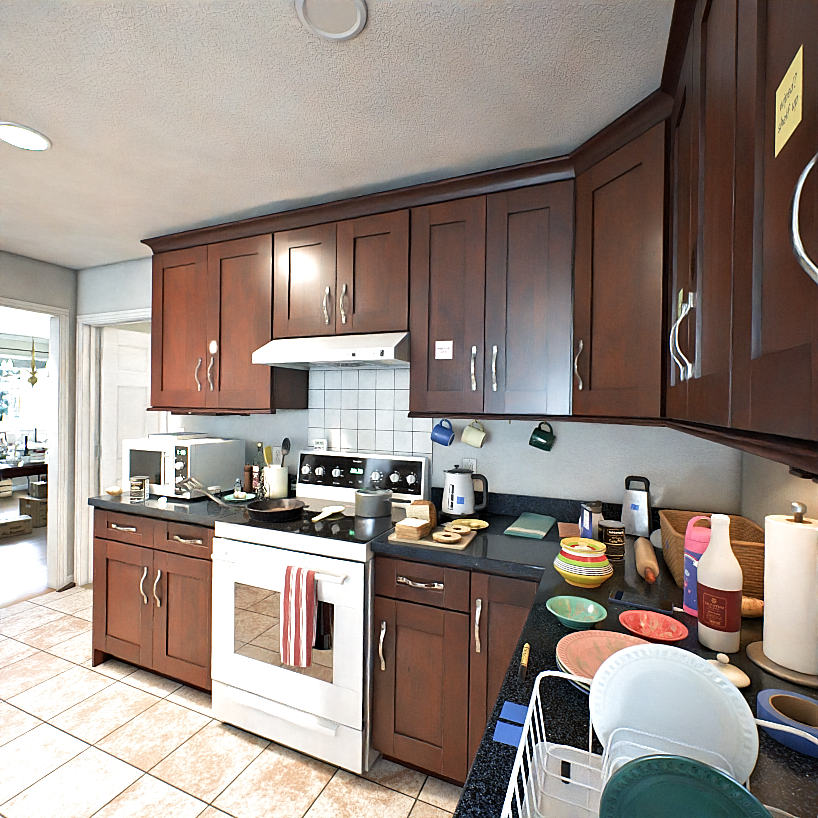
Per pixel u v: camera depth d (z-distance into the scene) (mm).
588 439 2008
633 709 589
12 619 2938
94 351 3533
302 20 1181
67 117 1613
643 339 1425
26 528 4805
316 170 1957
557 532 1854
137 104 1538
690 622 1088
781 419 468
